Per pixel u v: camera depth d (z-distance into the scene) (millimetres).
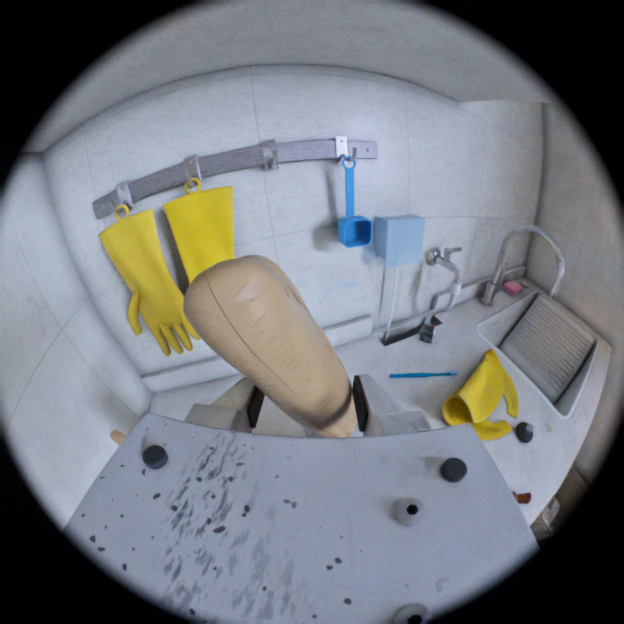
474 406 353
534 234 640
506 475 223
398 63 187
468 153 374
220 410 64
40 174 129
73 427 179
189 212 276
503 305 615
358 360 519
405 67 196
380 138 323
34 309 154
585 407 228
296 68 214
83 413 214
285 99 247
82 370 246
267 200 343
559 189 421
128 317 317
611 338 302
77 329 255
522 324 677
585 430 187
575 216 393
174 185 269
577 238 417
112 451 245
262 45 142
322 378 54
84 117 125
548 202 504
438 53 127
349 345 563
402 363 493
